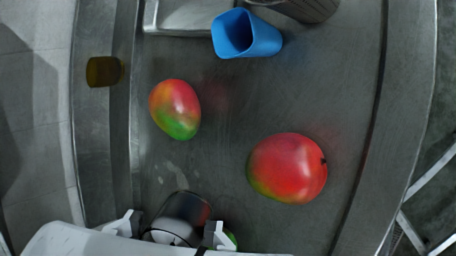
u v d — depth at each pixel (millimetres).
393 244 1061
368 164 318
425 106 253
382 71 285
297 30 357
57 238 149
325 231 389
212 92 481
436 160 794
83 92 608
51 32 491
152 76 582
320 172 321
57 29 502
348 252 353
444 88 797
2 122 445
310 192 320
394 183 296
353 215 342
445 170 847
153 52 567
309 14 291
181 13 491
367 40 296
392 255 1058
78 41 547
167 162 604
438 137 856
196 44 482
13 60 428
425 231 931
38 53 482
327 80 347
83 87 604
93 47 589
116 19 600
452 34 701
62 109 589
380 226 316
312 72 358
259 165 348
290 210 425
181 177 582
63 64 553
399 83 271
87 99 625
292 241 433
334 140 358
